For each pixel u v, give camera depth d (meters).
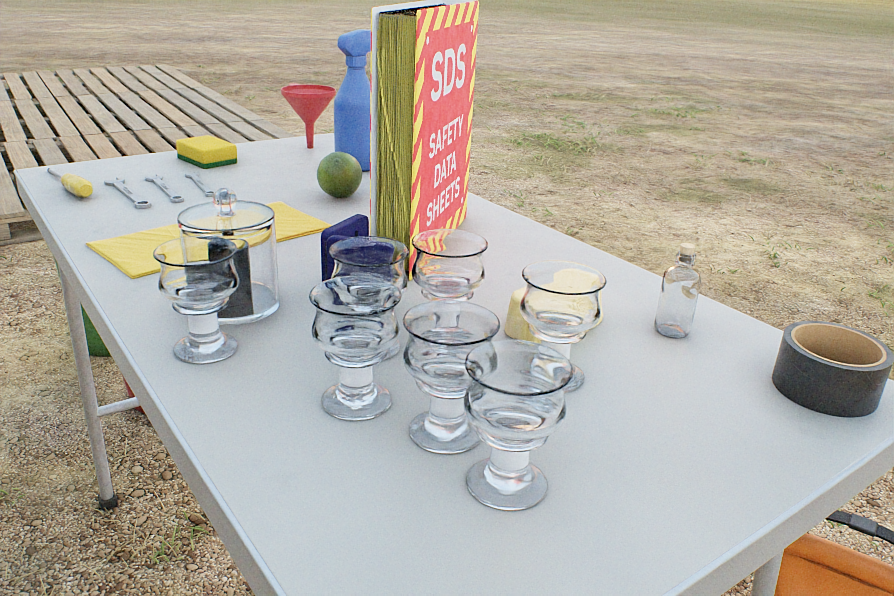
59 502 1.567
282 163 1.361
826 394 0.665
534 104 6.062
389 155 0.854
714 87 7.477
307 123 1.444
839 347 0.731
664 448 0.616
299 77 6.793
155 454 1.735
